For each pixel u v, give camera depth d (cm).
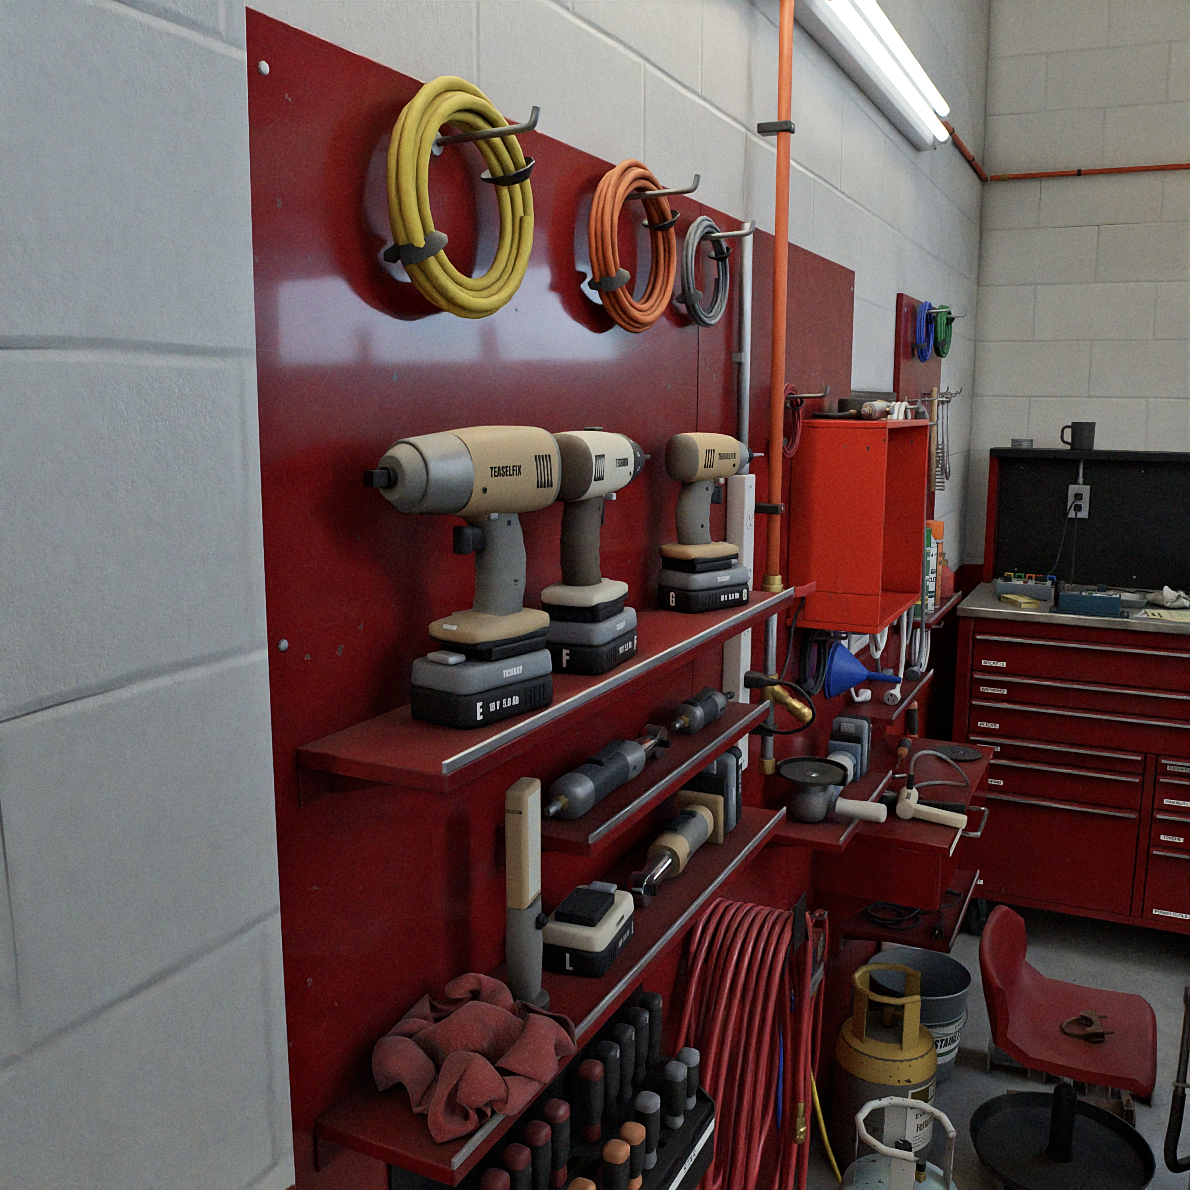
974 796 264.8
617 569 142.5
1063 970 356.8
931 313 306.9
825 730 245.8
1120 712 343.3
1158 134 380.7
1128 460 378.1
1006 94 399.8
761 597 160.5
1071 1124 248.8
